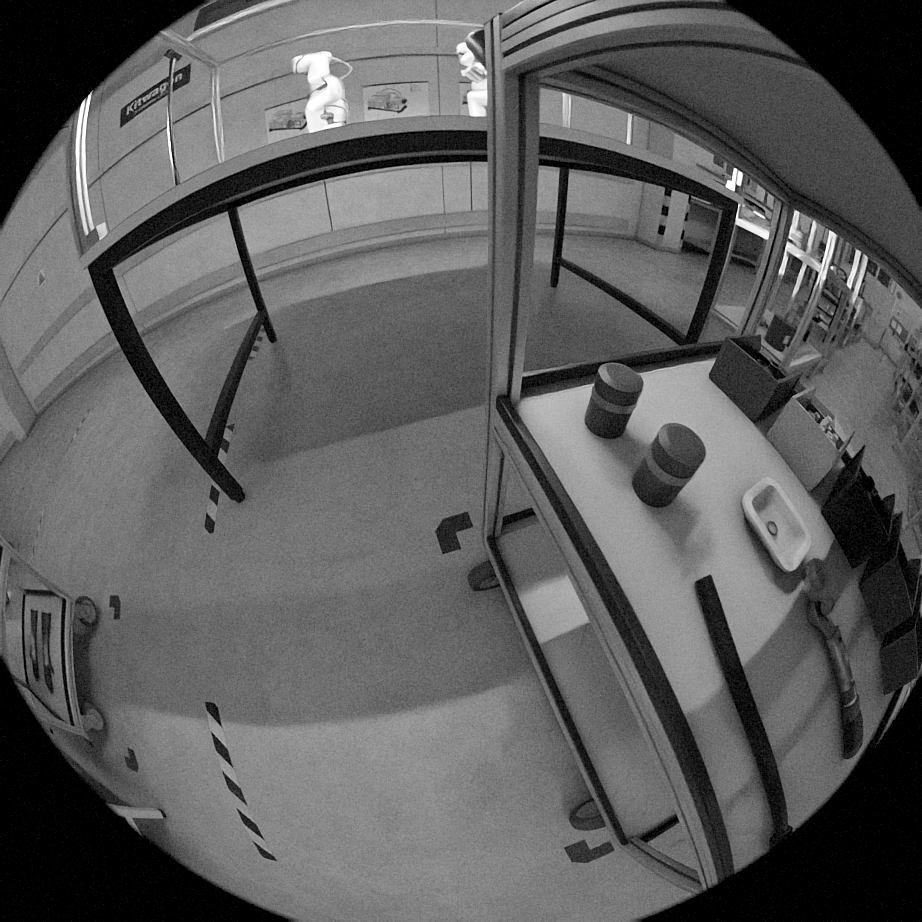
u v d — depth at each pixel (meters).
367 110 1.679
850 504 0.171
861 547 0.146
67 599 0.331
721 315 1.410
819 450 0.220
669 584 0.207
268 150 0.307
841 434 0.626
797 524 0.202
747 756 0.082
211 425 0.811
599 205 2.999
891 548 0.101
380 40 1.063
